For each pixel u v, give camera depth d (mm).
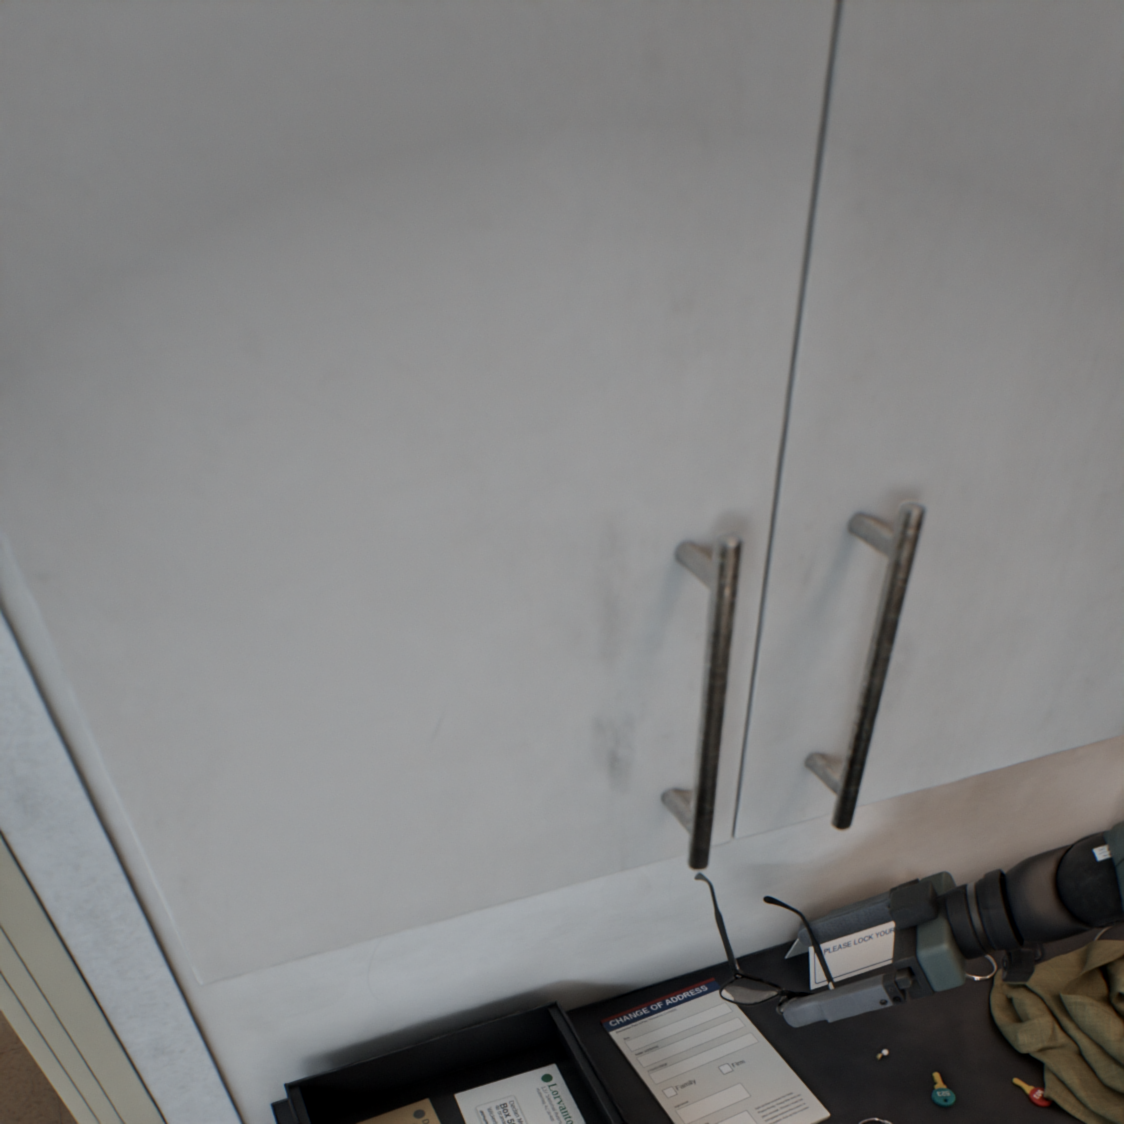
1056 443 484
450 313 340
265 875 467
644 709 492
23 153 272
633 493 412
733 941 1085
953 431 455
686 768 531
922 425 446
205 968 491
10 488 323
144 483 338
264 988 854
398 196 312
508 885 536
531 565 416
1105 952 1069
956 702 583
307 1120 875
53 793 654
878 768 595
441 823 489
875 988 827
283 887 476
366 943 867
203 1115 921
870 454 446
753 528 447
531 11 295
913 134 362
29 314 296
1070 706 630
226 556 364
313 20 278
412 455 367
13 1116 2168
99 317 303
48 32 259
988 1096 986
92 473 330
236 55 276
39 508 330
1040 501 505
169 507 346
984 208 391
